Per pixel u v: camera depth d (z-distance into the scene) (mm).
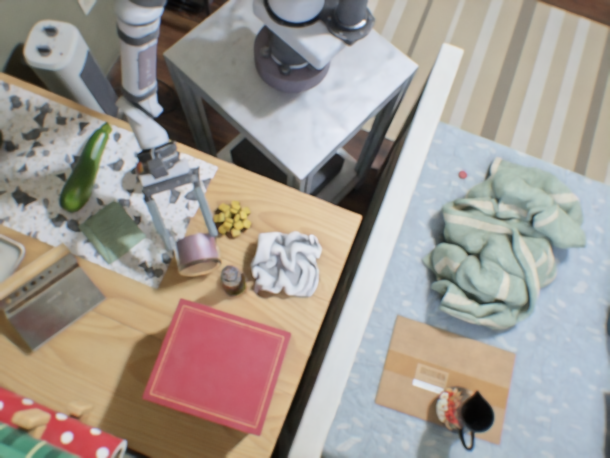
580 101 2009
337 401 902
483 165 1317
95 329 913
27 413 443
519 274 1108
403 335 1168
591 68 2061
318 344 1538
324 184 1633
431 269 1214
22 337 878
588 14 2151
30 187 984
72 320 906
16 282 895
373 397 1126
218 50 1090
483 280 1105
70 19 1592
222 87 1063
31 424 434
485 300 1127
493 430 1118
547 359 1176
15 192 979
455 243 1175
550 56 2066
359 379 1136
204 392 770
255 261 932
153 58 710
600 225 1287
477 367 1157
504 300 1137
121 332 914
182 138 1859
